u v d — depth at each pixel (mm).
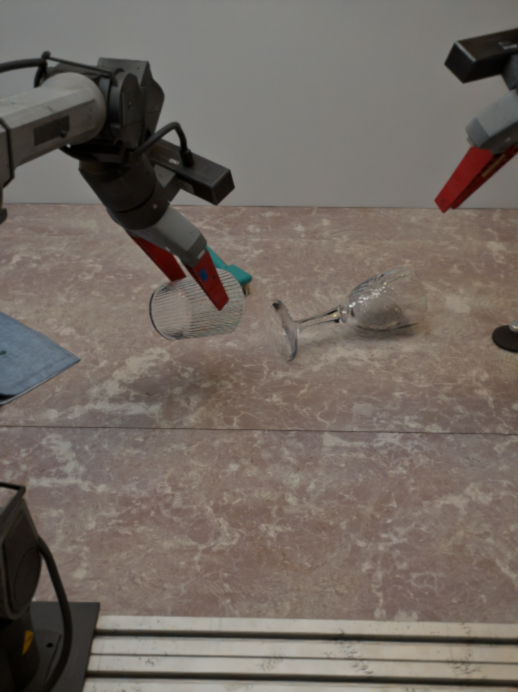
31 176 1483
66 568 878
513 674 739
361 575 872
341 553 894
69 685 723
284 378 1122
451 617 833
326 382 1116
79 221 1460
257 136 1434
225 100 1401
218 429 1045
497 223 1457
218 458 1005
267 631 771
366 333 1202
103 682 732
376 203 1497
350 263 1351
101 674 742
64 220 1463
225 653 754
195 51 1359
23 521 637
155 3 1320
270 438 1033
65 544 903
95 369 1136
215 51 1358
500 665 746
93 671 741
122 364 1145
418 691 726
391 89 1386
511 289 1292
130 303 1260
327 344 1181
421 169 1461
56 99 662
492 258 1364
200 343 1183
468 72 810
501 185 1474
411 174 1466
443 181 1472
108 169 812
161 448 1018
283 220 1465
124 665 745
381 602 846
